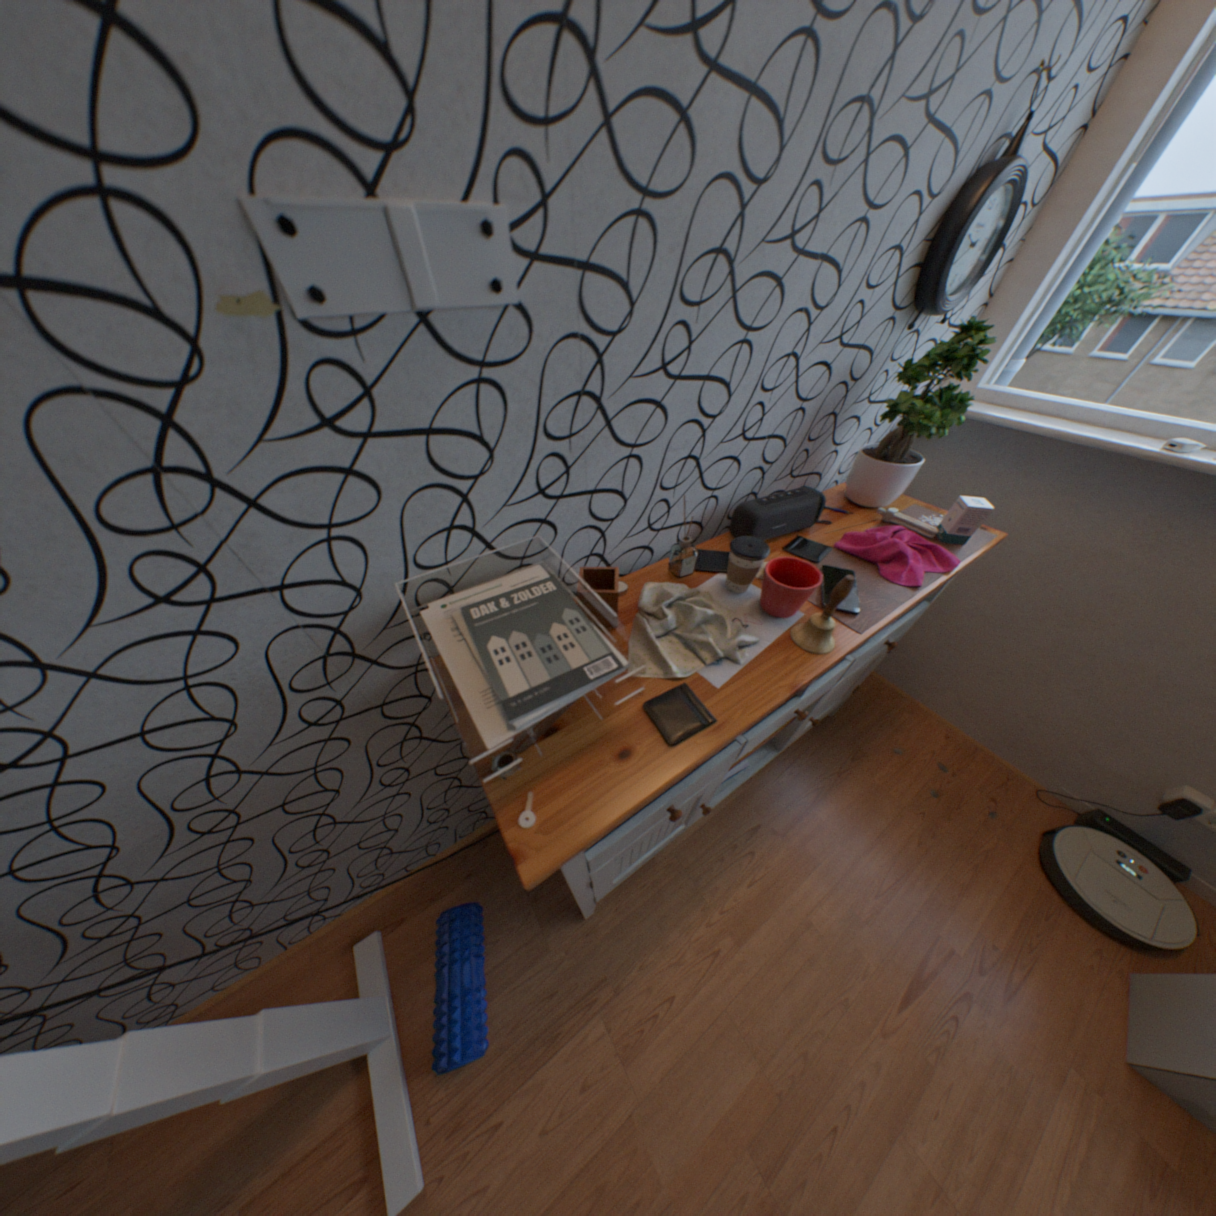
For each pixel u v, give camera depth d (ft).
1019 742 4.765
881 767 4.951
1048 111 2.544
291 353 1.284
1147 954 3.626
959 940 3.711
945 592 4.778
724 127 1.580
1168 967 3.560
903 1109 2.987
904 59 1.816
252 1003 3.442
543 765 1.830
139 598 1.455
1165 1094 3.029
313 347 1.304
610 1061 3.177
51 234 0.936
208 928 2.854
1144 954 3.627
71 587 1.333
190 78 0.914
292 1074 2.326
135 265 1.024
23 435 1.089
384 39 1.025
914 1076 3.106
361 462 1.586
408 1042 3.263
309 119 1.036
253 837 2.544
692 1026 3.316
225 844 2.445
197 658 1.694
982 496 4.115
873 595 2.691
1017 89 2.292
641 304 1.831
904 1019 3.335
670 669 2.179
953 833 4.388
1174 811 3.694
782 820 4.503
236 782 2.205
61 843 1.858
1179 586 3.278
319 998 3.461
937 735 5.268
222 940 3.038
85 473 1.195
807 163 1.862
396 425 1.576
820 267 2.283
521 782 1.773
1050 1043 3.228
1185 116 2.783
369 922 3.851
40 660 1.405
